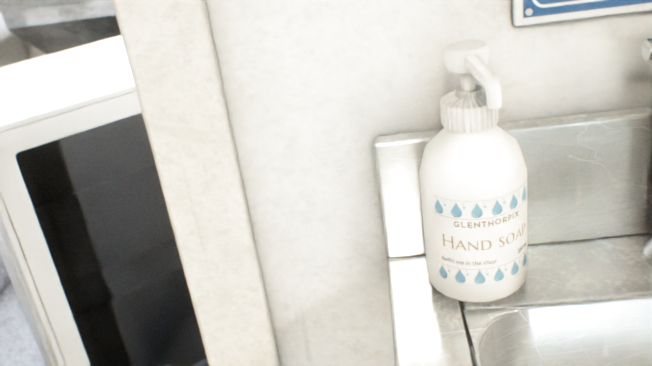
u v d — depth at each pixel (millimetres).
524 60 493
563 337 480
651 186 513
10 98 1115
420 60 495
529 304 478
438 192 451
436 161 450
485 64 408
